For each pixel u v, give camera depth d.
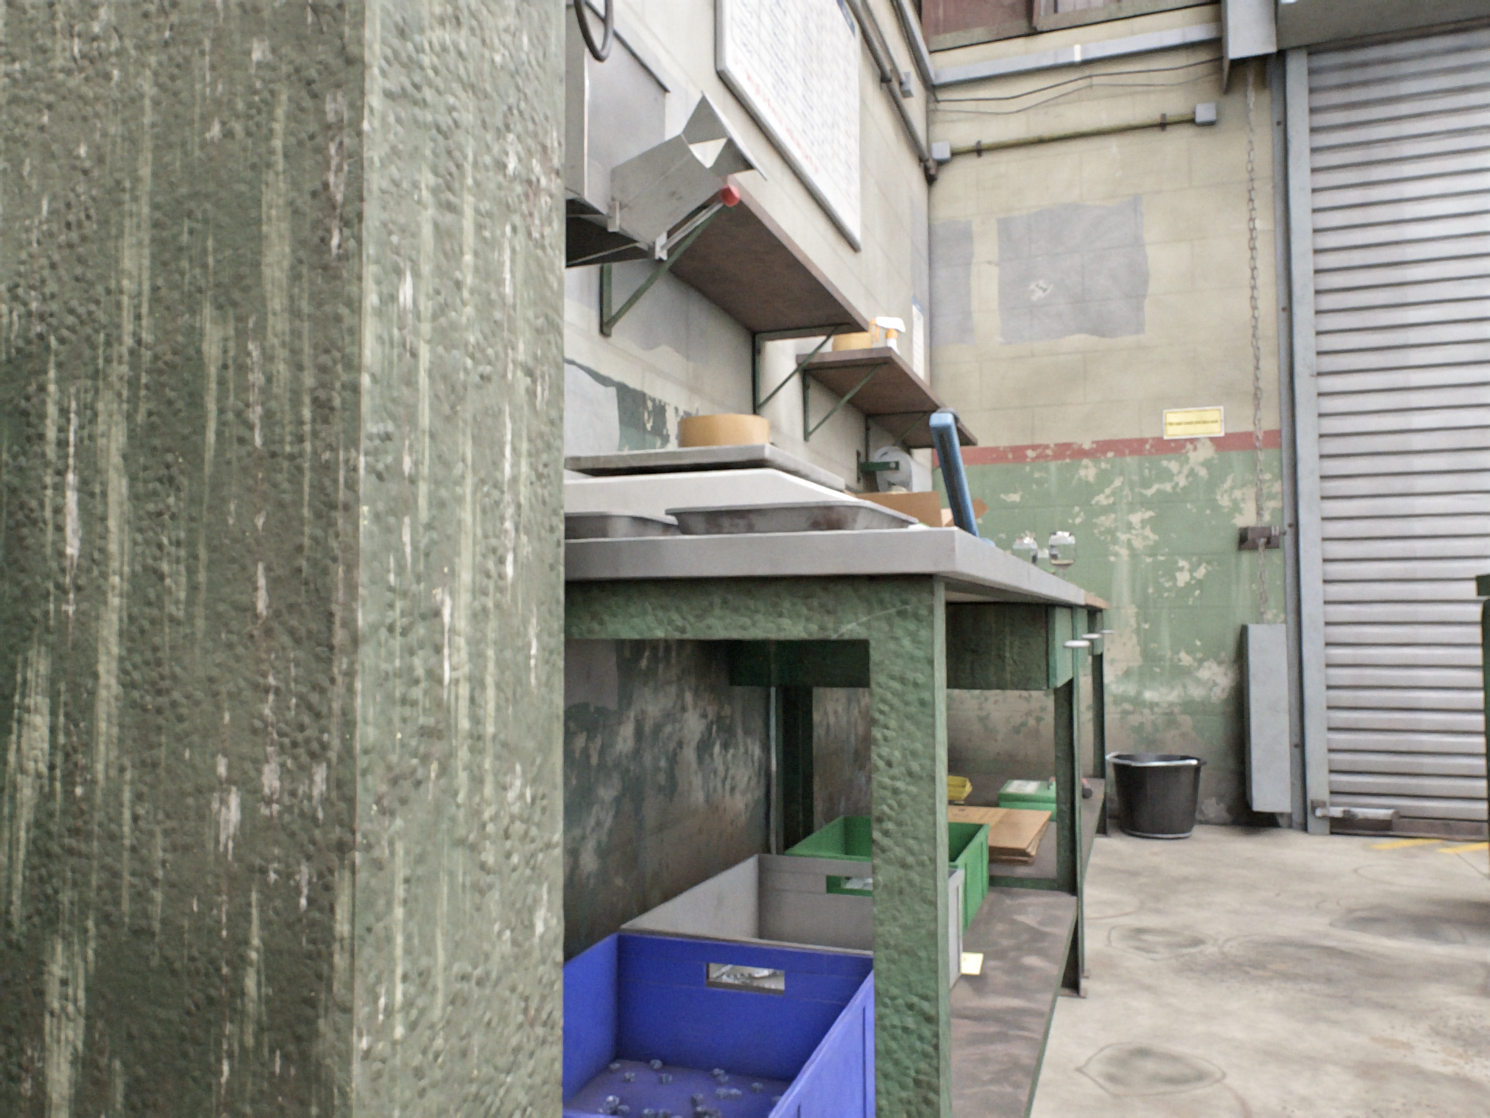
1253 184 4.012
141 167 0.721
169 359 0.706
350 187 0.546
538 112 0.704
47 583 0.733
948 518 3.131
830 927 1.823
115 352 0.722
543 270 0.706
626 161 1.272
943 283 4.586
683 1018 1.367
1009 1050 1.459
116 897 0.702
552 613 0.708
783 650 2.030
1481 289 3.891
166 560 0.700
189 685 0.689
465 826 0.613
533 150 0.697
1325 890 3.139
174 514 0.699
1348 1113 1.723
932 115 4.632
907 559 0.759
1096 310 4.378
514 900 0.658
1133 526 4.297
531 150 0.695
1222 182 4.243
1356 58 4.055
